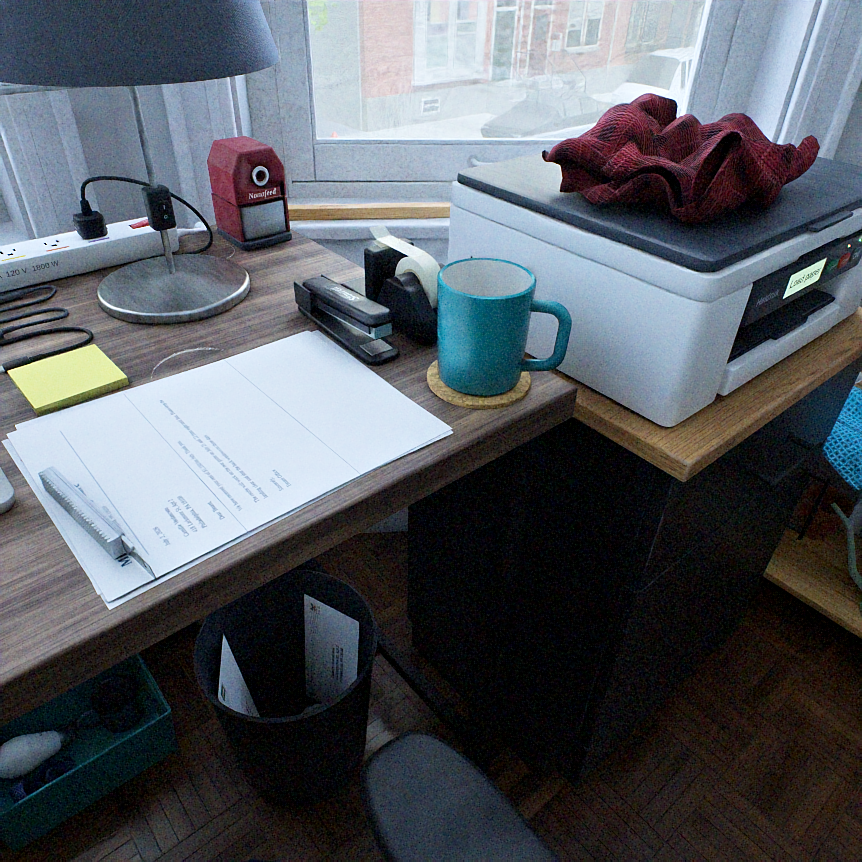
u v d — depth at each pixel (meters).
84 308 0.710
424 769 0.438
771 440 0.782
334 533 0.482
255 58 0.572
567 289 0.670
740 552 0.954
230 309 0.716
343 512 0.478
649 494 0.662
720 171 0.560
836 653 1.278
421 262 0.650
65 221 0.985
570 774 0.987
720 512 0.788
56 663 0.377
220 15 0.537
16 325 0.676
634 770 1.089
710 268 0.554
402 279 0.650
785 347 0.731
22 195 0.939
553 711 0.955
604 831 1.013
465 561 0.989
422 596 1.146
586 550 0.767
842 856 0.994
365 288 0.706
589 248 0.631
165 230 0.703
